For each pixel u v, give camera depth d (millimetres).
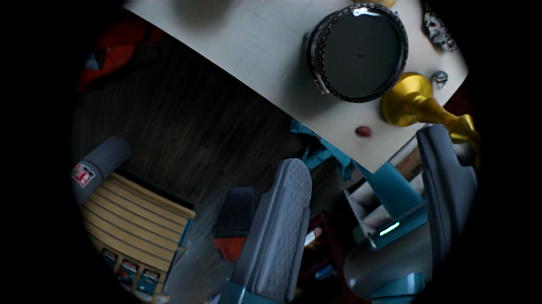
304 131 1023
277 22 218
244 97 1159
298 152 1373
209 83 1109
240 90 1137
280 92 262
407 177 1191
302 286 1602
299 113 279
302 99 268
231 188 1511
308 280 1539
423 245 325
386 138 304
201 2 203
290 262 86
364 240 439
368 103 273
